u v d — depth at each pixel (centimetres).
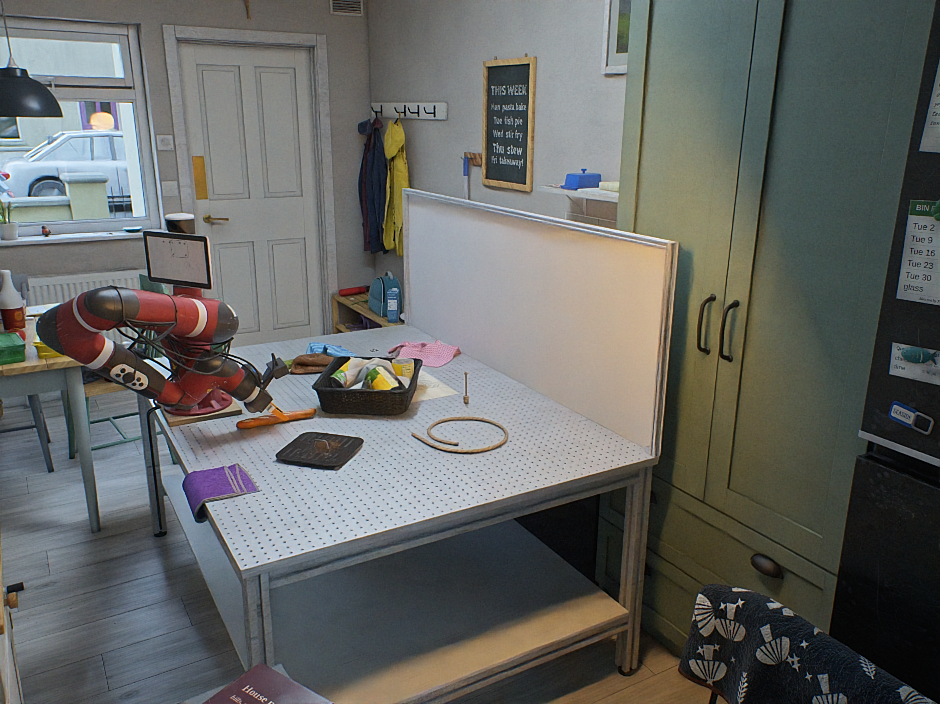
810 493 196.1
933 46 144.8
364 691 204.8
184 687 240.2
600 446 231.3
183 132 468.2
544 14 351.1
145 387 217.6
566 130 349.0
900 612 166.3
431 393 273.0
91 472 318.9
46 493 358.8
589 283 241.6
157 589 288.1
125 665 249.6
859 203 174.3
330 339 335.9
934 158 147.2
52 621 270.8
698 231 215.1
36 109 306.5
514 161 385.6
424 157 467.3
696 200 214.2
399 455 224.2
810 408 192.5
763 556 210.6
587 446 231.2
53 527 330.2
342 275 543.5
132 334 474.8
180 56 465.7
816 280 186.0
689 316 222.4
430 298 337.8
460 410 257.9
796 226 188.6
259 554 174.5
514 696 236.9
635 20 223.5
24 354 298.7
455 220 309.1
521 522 327.2
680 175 217.9
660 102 220.6
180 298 214.8
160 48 452.6
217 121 485.4
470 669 212.9
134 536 323.2
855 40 170.2
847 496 186.4
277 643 222.8
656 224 228.5
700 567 232.0
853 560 173.9
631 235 219.3
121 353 211.0
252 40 474.5
